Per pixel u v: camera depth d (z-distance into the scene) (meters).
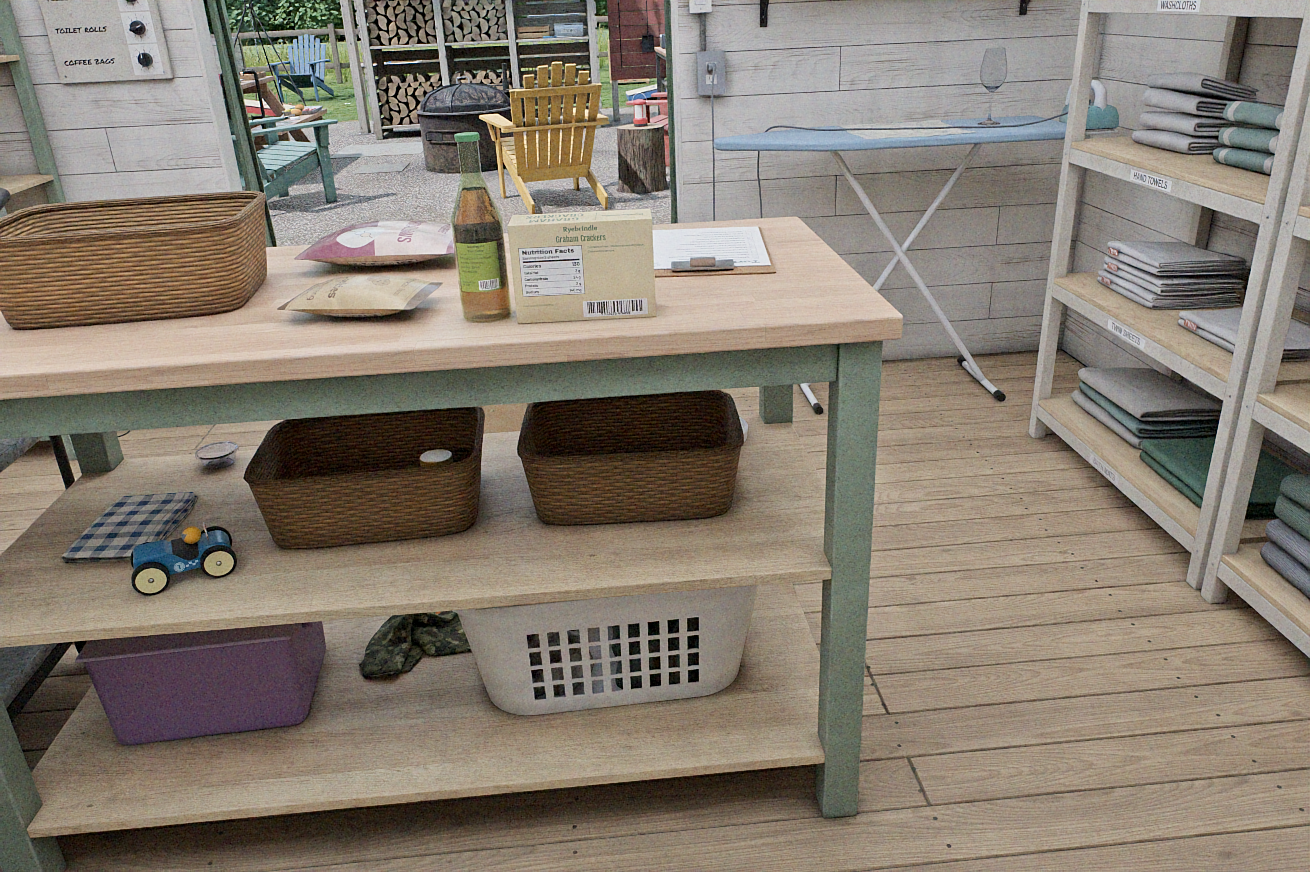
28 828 1.566
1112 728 1.876
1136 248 2.632
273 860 1.666
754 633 1.962
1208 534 2.223
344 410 1.335
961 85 3.366
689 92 3.297
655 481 1.608
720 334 1.307
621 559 1.547
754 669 1.858
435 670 1.894
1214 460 2.175
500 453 1.927
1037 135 2.995
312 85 15.549
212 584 1.527
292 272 1.667
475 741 1.708
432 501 1.595
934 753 1.836
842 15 3.243
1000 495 2.740
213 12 3.204
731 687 1.813
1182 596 2.263
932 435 3.120
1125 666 2.043
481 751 1.685
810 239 1.736
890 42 3.290
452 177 8.100
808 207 3.489
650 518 1.644
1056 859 1.604
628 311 1.350
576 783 1.625
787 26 3.242
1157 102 2.518
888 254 3.584
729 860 1.628
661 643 1.707
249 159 3.638
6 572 1.585
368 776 1.641
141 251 1.385
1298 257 1.908
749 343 1.315
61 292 1.395
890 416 3.271
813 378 1.376
